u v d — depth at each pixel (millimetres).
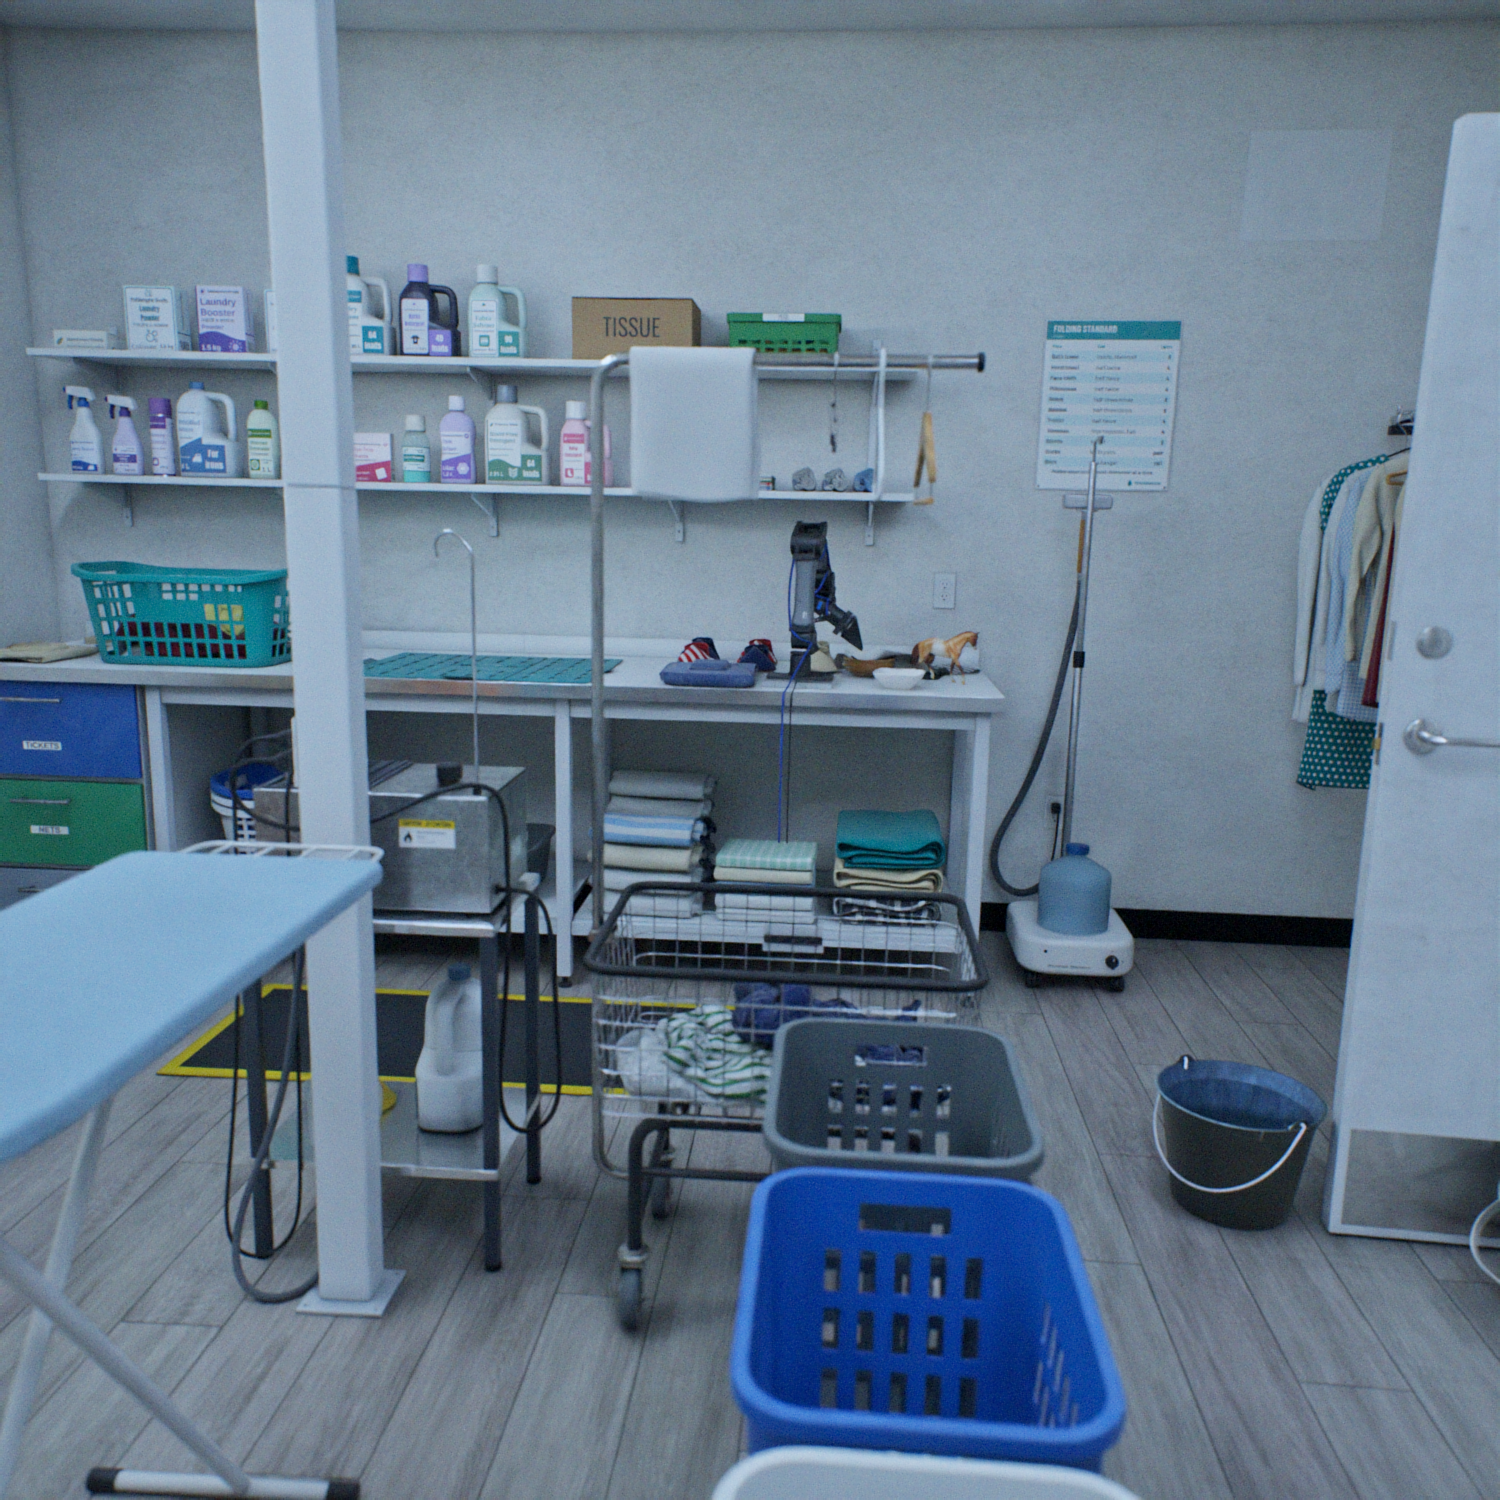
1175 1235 2526
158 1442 1927
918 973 3920
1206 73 3799
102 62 4034
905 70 3858
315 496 1985
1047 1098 3100
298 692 2047
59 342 3999
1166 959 4098
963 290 3962
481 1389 2046
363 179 4037
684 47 3894
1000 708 3445
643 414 2096
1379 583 3520
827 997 3709
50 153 4098
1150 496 4034
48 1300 1328
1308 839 4200
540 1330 2192
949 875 4232
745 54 3884
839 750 4264
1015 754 4221
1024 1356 1527
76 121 4073
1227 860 4234
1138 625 4112
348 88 3991
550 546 4209
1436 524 2269
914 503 2268
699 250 3999
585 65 3925
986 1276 1540
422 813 2243
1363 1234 2528
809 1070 2007
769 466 4106
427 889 2269
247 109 4026
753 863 3690
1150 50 3799
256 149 4046
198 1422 1968
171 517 4289
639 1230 2200
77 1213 1476
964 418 4032
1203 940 4284
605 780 4261
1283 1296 2340
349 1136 2189
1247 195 3851
